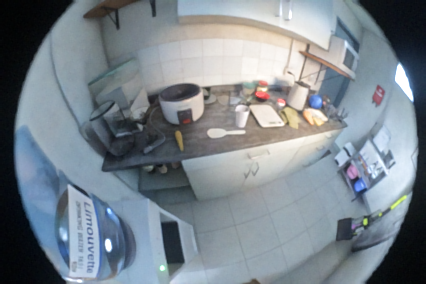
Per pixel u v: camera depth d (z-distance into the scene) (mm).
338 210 1004
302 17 309
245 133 649
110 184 548
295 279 570
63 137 235
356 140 1203
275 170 1027
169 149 575
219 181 891
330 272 435
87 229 98
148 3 320
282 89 1048
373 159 824
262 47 721
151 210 352
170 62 699
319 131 689
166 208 1185
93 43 299
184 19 387
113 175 601
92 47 306
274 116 732
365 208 828
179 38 590
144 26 446
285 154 836
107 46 430
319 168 1486
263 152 726
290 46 716
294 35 500
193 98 586
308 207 1134
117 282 194
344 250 565
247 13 332
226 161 700
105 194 476
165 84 813
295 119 729
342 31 476
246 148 613
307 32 384
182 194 1200
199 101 632
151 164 538
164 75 759
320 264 594
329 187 1261
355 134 1213
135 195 820
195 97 593
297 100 751
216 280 696
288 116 719
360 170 930
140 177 899
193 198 1177
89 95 403
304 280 518
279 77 951
